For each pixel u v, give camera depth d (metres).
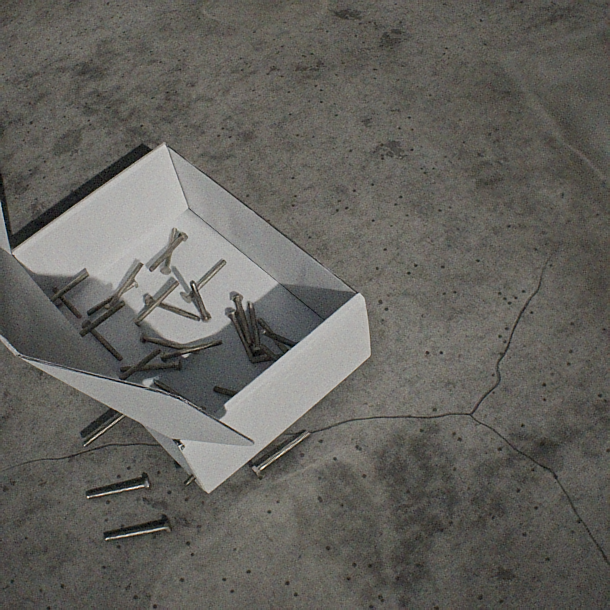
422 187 1.000
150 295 0.938
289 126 1.104
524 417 0.785
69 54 1.293
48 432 0.852
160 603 0.712
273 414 0.778
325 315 0.885
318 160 1.055
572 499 0.718
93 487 0.803
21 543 0.768
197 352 0.888
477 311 0.875
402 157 1.038
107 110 1.184
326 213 0.997
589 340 0.828
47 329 0.680
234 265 0.963
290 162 1.061
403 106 1.098
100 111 1.185
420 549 0.714
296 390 0.783
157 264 0.957
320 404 0.832
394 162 1.034
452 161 1.021
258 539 0.745
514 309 0.869
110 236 0.965
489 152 1.022
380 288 0.915
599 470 0.732
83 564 0.747
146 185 0.963
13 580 0.741
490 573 0.687
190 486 0.791
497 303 0.877
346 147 1.063
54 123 1.185
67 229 0.913
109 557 0.749
